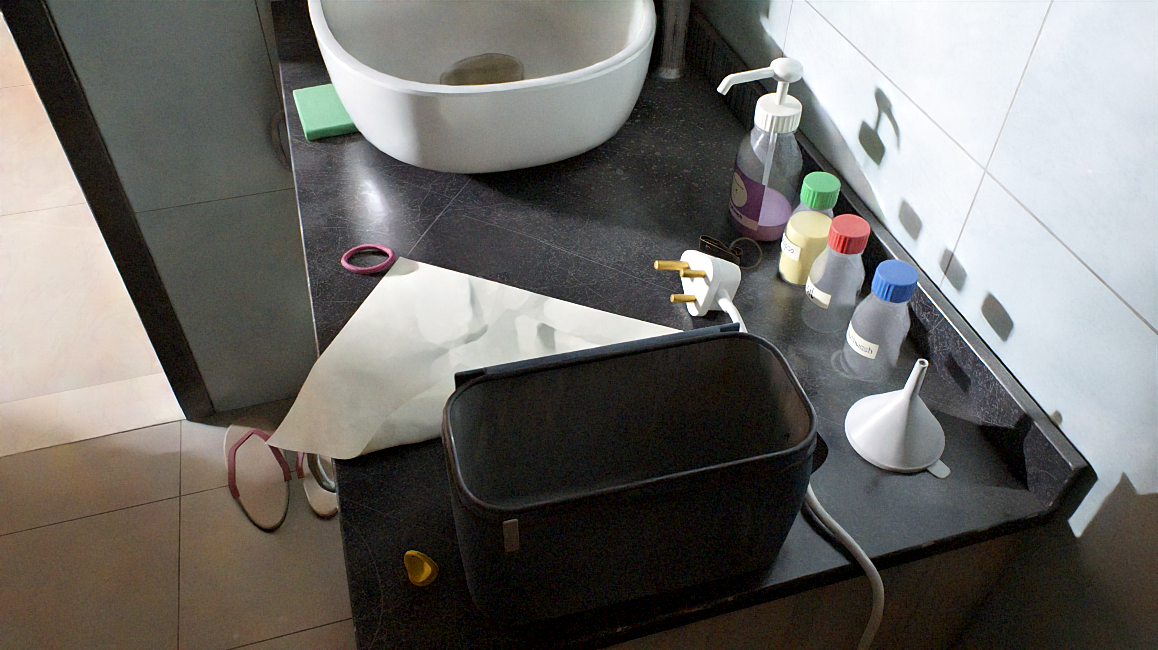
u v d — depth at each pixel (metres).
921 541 0.611
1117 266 0.544
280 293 1.500
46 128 2.296
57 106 1.183
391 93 0.789
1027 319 0.628
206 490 1.523
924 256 0.729
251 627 1.351
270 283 1.480
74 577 1.406
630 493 0.489
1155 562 0.560
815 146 0.862
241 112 1.267
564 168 0.914
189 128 1.261
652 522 0.511
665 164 0.921
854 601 0.664
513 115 0.800
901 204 0.746
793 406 0.545
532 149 0.841
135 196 1.308
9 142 2.250
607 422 0.596
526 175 0.905
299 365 1.621
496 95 0.780
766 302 0.776
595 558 0.522
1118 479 0.576
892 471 0.651
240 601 1.380
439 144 0.821
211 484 1.532
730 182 0.900
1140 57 0.501
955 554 0.658
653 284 0.791
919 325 0.730
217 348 1.541
